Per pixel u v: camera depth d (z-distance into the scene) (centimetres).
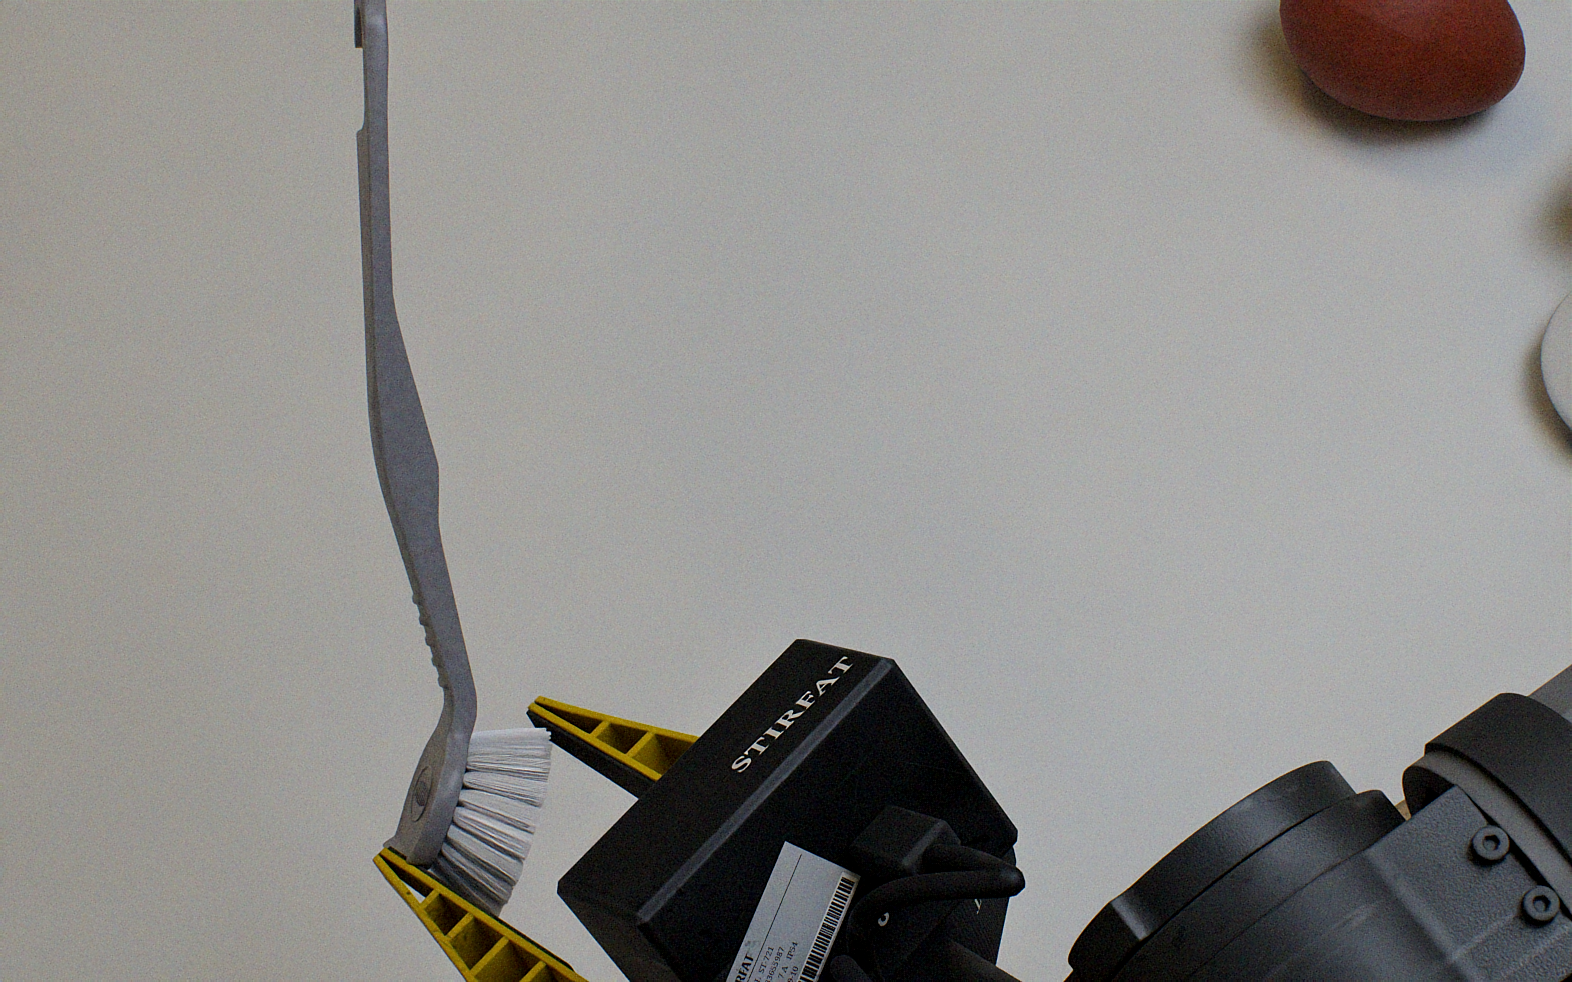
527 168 96.4
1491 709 50.1
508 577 90.2
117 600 89.8
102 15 98.7
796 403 92.8
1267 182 96.4
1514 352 93.9
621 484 91.6
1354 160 96.8
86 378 92.9
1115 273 94.9
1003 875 49.9
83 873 86.1
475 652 89.2
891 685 53.5
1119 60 98.4
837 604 90.0
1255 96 97.8
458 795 66.6
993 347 93.7
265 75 97.8
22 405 92.5
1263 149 96.9
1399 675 89.2
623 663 89.1
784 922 52.6
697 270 94.8
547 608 89.8
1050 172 96.5
